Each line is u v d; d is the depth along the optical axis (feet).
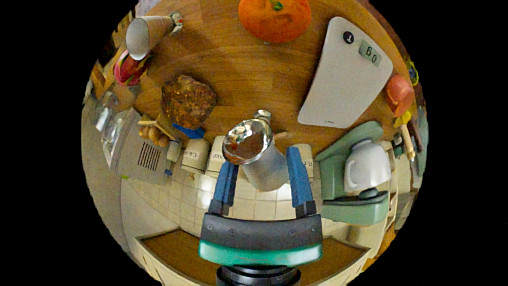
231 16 0.202
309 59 0.341
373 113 0.466
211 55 0.365
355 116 0.509
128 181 1.110
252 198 1.381
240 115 0.780
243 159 0.255
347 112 0.501
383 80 0.172
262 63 0.405
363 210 0.353
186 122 0.578
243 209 1.289
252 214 1.250
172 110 0.490
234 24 0.237
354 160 0.631
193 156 1.104
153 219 0.889
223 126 0.946
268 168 0.273
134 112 0.629
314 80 0.384
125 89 0.370
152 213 0.963
